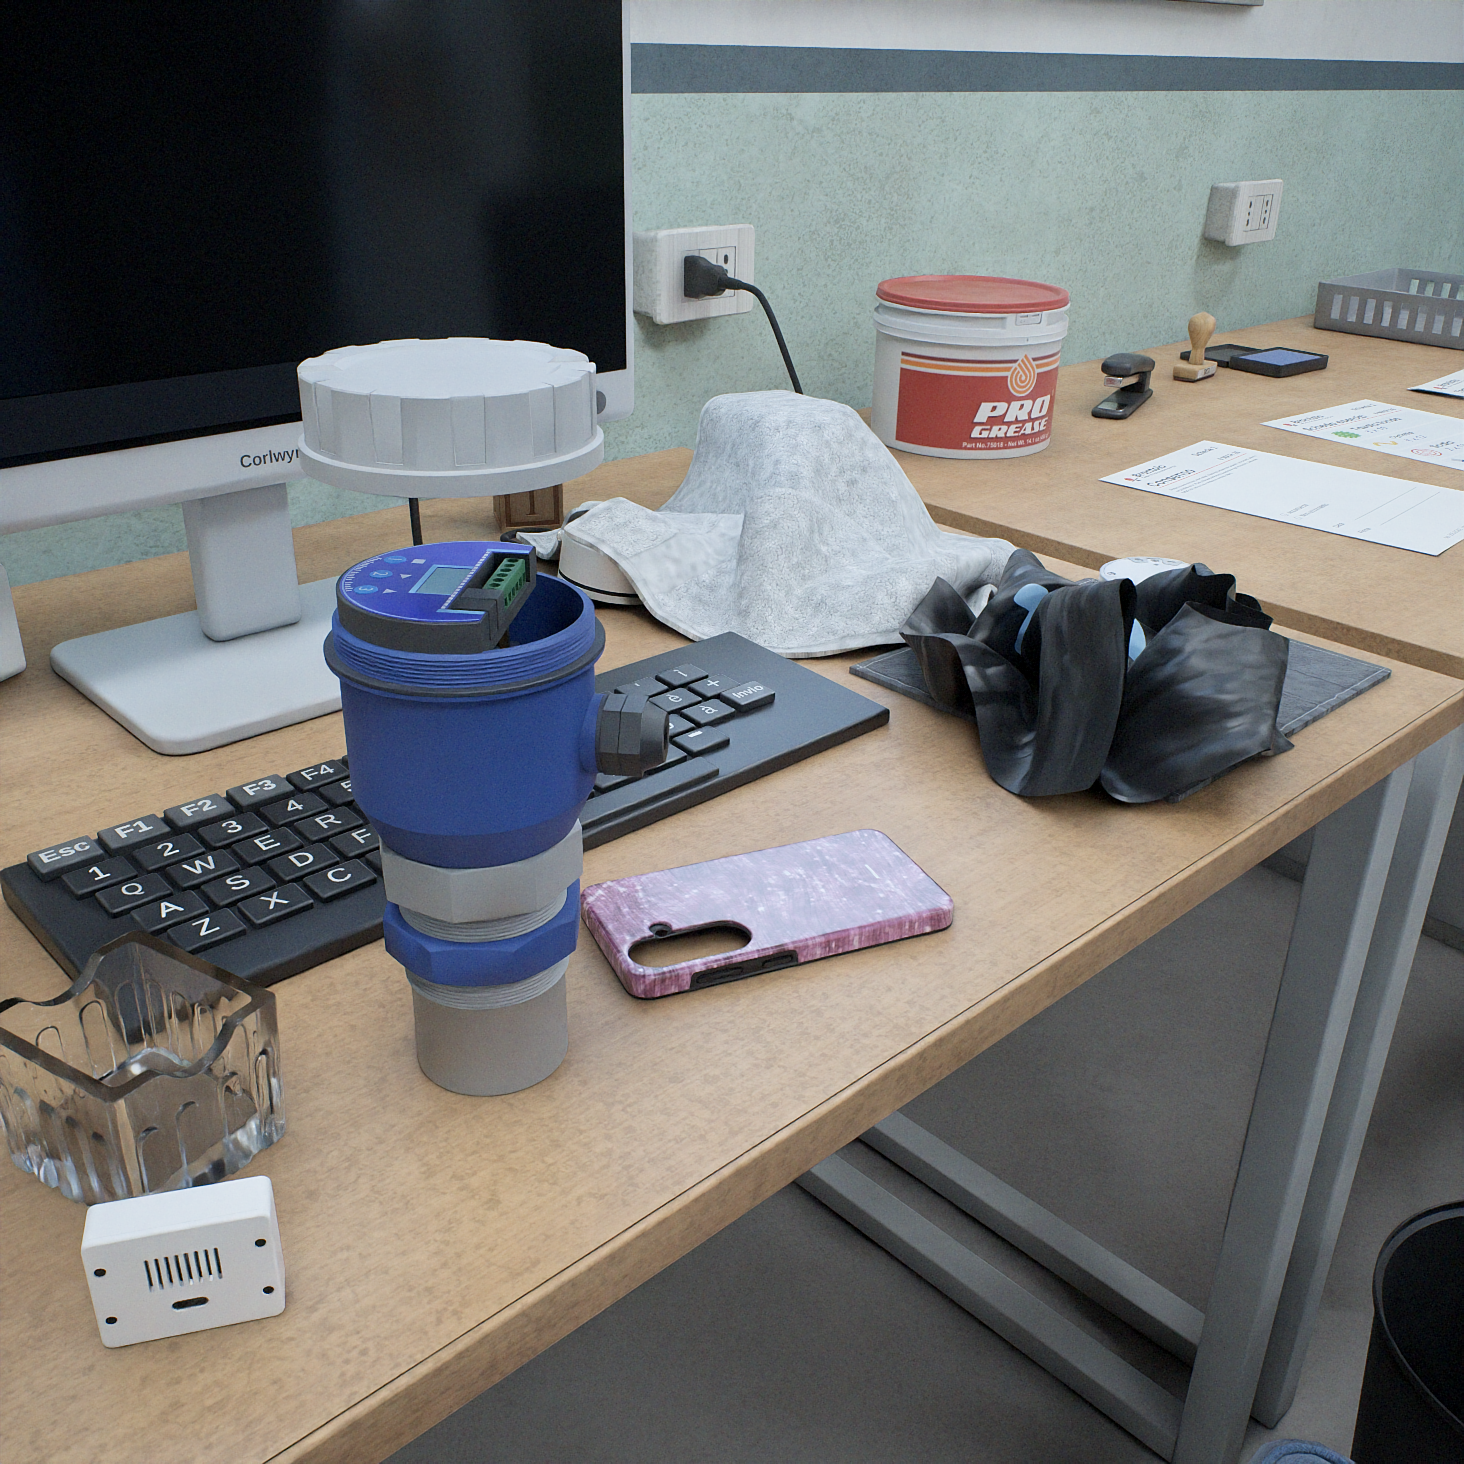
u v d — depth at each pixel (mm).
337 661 450
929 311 1301
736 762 744
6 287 682
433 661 431
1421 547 1129
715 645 872
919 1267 1383
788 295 1445
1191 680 728
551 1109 514
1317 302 2035
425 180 812
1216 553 1109
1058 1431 1247
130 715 779
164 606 960
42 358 703
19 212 675
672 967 575
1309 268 2179
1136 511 1207
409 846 467
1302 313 2211
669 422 1391
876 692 855
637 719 470
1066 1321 1303
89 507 744
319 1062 535
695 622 937
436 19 785
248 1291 421
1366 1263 1429
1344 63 2049
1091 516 1191
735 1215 499
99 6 670
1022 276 1698
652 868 667
